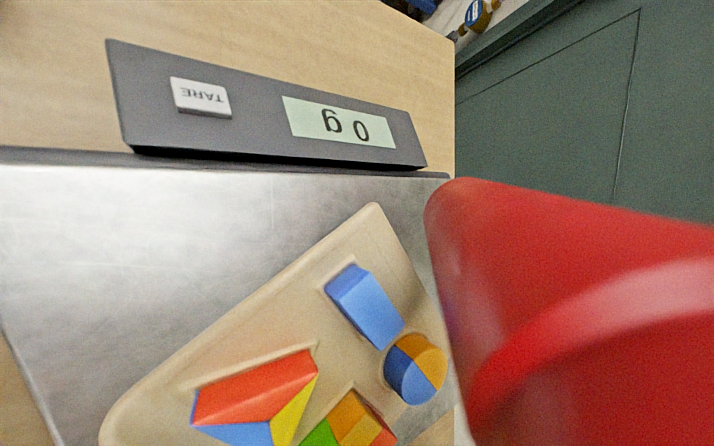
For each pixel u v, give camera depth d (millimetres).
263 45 161
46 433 130
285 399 119
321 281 142
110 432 98
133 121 106
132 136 104
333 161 163
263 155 136
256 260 135
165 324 116
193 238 117
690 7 632
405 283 179
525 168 1030
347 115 174
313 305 143
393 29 216
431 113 258
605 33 765
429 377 179
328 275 144
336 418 158
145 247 108
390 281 171
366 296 132
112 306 104
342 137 165
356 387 173
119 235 102
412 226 202
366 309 134
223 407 107
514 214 56
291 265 133
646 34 699
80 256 97
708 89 633
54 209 91
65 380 99
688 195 691
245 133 131
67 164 94
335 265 145
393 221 189
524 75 968
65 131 119
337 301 125
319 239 155
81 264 97
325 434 154
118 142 130
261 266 137
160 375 110
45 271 92
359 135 174
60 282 95
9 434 122
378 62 212
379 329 142
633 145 761
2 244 86
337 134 164
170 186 110
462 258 59
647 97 719
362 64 204
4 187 84
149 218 107
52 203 91
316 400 159
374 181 173
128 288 106
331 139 160
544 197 61
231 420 107
